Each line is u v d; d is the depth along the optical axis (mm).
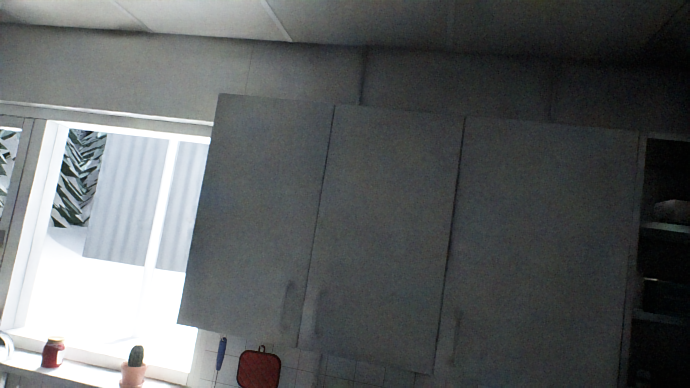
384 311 1323
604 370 1205
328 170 1408
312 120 1439
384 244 1349
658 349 1455
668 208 1296
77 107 1987
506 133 1330
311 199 1405
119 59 1983
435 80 1729
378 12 1522
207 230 1451
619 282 1227
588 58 1617
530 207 1292
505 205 1304
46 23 2050
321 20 1636
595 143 1285
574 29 1445
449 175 1343
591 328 1224
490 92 1687
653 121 1577
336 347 1333
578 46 1545
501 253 1289
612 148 1275
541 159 1304
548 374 1227
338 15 1582
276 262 1398
